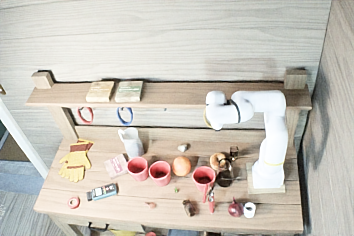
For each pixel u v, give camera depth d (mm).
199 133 1772
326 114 1276
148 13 1325
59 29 1436
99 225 1673
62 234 2445
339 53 1100
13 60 1612
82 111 1848
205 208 1546
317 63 1394
